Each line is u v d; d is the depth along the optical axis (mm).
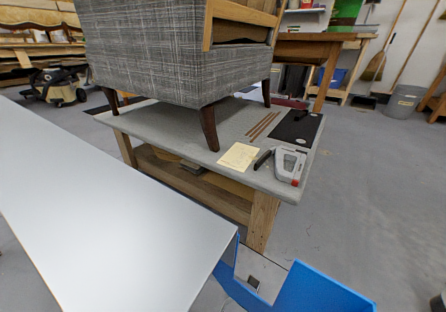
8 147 222
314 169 1344
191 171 973
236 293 192
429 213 1015
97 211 143
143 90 707
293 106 1300
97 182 171
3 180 172
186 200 154
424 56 2327
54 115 2170
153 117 983
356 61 2595
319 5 2651
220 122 939
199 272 107
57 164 194
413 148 1633
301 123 943
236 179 587
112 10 605
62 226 131
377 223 954
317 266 768
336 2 897
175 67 567
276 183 548
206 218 139
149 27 552
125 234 127
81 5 680
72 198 154
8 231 882
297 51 1088
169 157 1123
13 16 1987
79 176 178
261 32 874
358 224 947
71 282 102
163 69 599
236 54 691
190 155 673
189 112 1058
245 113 1058
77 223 133
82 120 2055
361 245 850
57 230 128
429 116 2160
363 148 1619
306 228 922
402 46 2391
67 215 139
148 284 101
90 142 1633
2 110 330
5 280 706
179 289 99
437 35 2198
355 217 984
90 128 1880
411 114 2400
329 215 993
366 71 2617
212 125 657
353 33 880
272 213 650
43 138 243
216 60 594
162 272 107
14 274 724
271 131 856
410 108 2141
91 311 91
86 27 725
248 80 859
